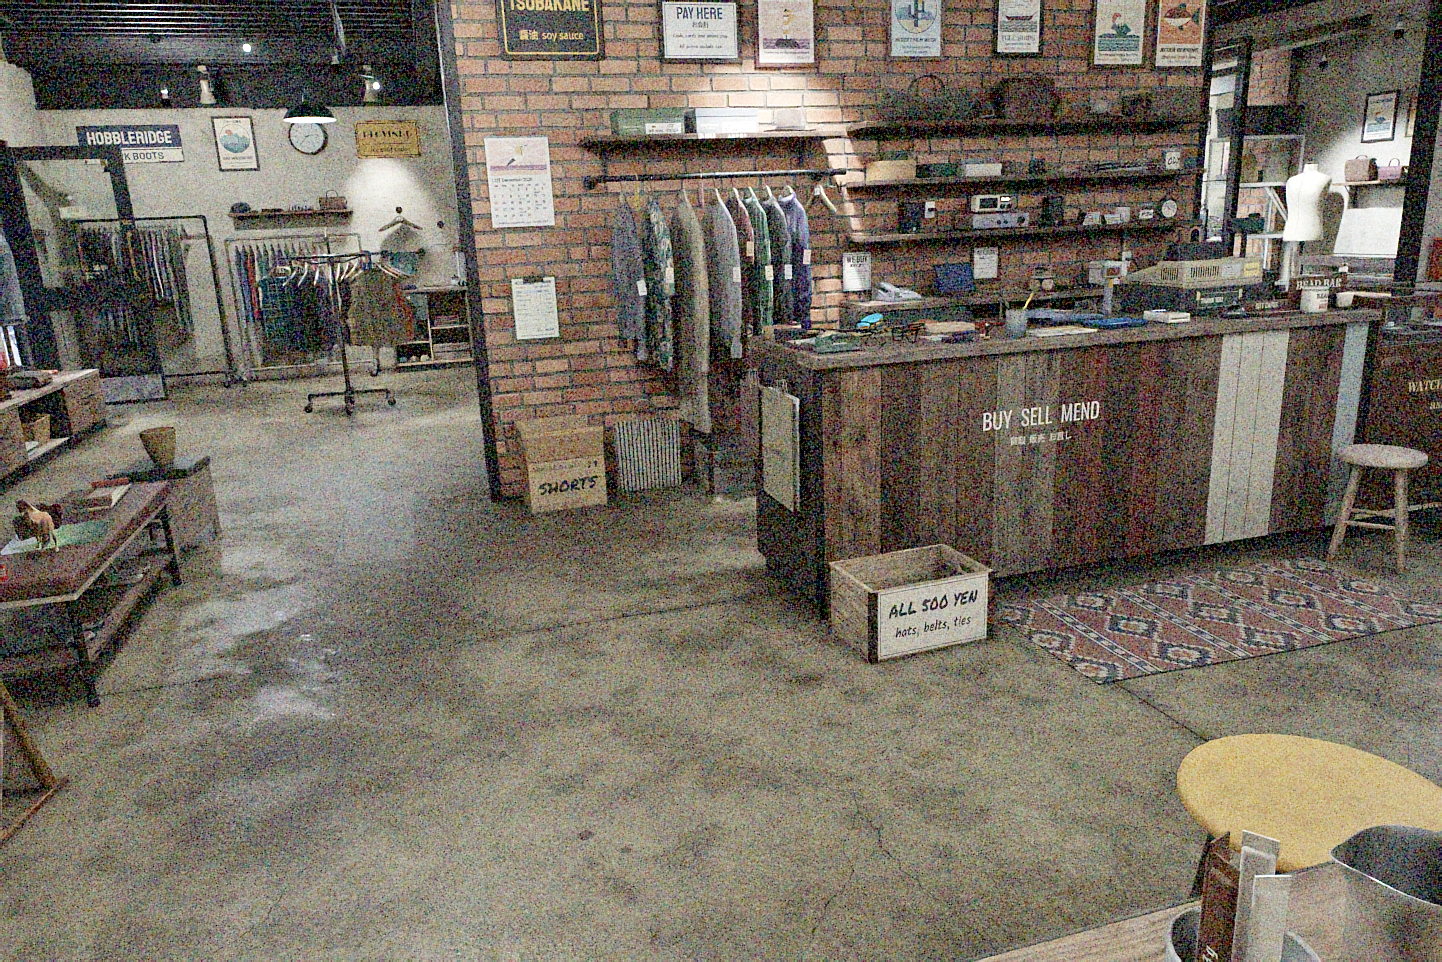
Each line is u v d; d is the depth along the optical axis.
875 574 3.297
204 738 2.758
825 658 3.084
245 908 2.047
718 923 1.941
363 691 3.000
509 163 4.688
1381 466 3.503
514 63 4.599
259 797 2.453
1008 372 3.316
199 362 9.723
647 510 4.764
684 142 4.794
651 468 5.129
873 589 3.309
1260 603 3.342
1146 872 2.033
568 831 2.259
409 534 4.552
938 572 3.382
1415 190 5.688
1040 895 1.980
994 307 5.599
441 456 6.115
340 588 3.891
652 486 5.155
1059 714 2.681
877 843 2.166
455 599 3.719
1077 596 3.470
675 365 5.168
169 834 2.316
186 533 4.308
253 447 6.634
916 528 3.359
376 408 7.925
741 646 3.198
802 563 3.413
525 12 4.554
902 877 2.052
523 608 3.601
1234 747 1.268
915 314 5.088
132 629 3.568
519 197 4.737
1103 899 1.960
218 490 5.521
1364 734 2.514
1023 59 5.320
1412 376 3.829
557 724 2.748
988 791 2.341
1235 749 1.264
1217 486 3.686
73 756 2.692
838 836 2.197
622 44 4.713
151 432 4.483
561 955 1.875
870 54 5.064
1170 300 3.749
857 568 3.268
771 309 4.605
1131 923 0.602
